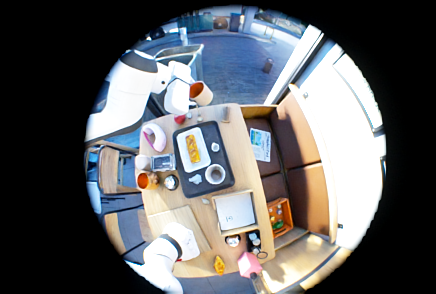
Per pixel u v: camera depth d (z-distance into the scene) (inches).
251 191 17.10
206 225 16.91
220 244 16.20
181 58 22.28
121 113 4.27
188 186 18.12
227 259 15.34
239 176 20.18
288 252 19.99
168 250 8.43
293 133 27.57
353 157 12.34
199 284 29.24
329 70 11.74
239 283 32.72
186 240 13.36
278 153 38.98
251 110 32.88
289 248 21.57
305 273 10.33
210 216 17.50
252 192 17.57
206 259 14.71
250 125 36.32
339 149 15.69
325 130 18.68
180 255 10.10
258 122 37.19
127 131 5.56
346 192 13.97
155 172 17.68
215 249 15.73
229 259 15.39
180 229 14.37
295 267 13.46
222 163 20.15
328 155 18.48
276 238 25.95
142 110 6.10
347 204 13.26
